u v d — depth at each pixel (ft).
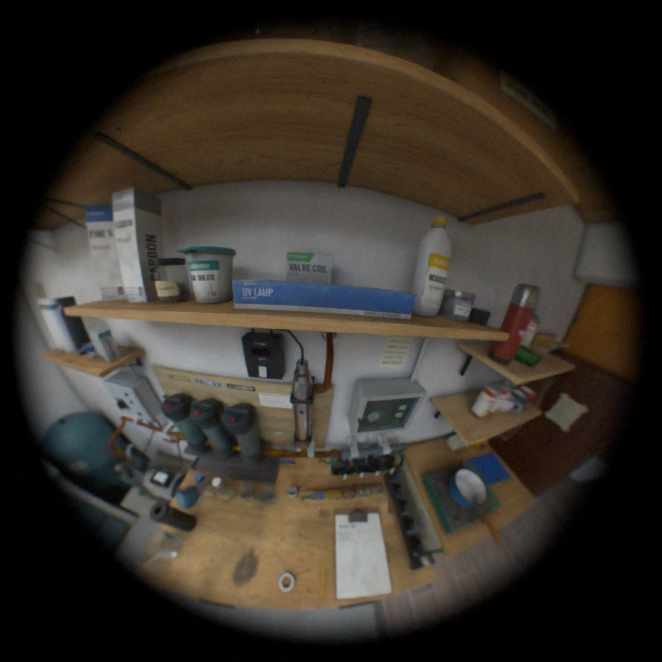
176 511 0.907
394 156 0.621
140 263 0.698
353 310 0.852
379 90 0.281
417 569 0.833
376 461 2.033
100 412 1.951
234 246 1.140
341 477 2.068
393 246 1.237
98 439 1.521
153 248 0.777
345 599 0.631
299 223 1.123
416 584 0.692
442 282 0.942
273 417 1.879
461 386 2.055
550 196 0.419
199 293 0.808
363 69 0.216
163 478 1.684
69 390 1.508
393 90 0.271
